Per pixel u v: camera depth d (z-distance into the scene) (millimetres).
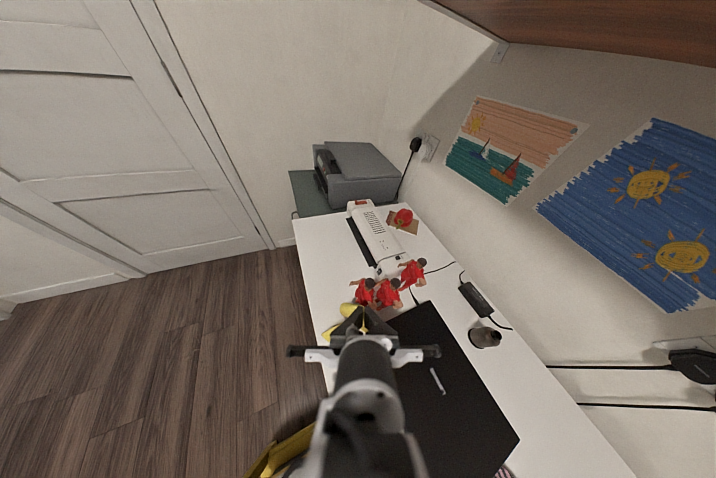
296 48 567
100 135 534
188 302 975
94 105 483
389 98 798
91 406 645
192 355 824
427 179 697
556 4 181
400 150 814
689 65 202
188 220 891
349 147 816
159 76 491
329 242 554
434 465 257
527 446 306
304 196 753
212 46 491
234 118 643
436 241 654
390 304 352
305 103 700
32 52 367
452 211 620
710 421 235
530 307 453
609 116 273
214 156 713
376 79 736
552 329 416
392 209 743
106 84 465
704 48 160
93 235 737
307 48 578
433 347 177
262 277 1161
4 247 616
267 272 1192
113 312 869
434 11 501
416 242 629
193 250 1038
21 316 770
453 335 424
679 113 218
